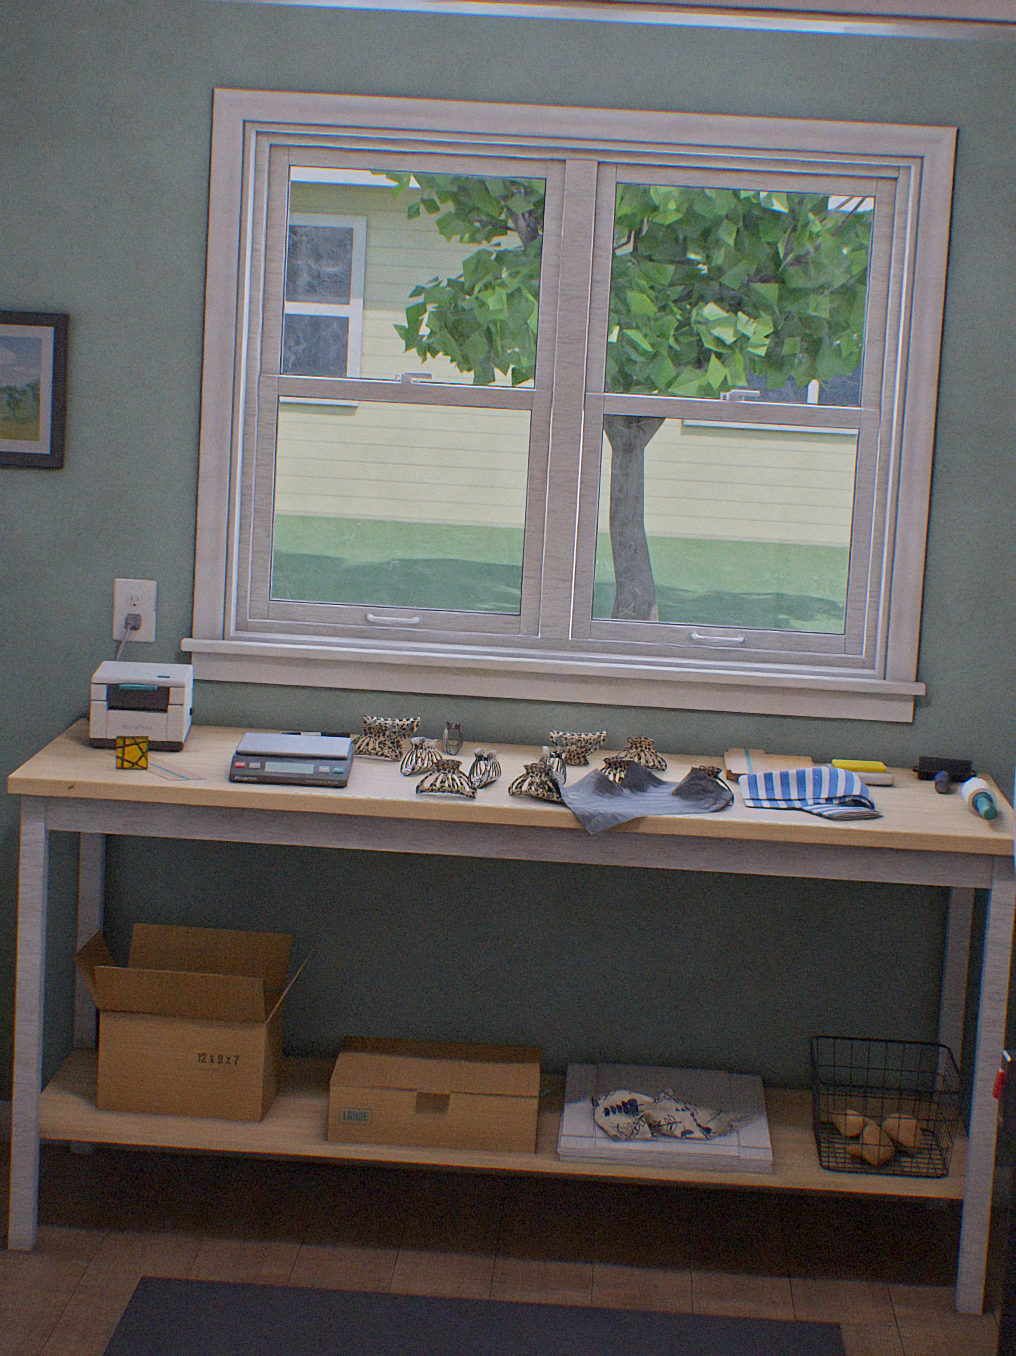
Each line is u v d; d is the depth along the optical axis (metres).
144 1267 5.257
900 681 5.725
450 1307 5.128
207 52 5.627
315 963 5.870
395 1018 5.879
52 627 5.798
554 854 5.165
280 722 5.804
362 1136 5.328
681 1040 5.859
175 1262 5.292
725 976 5.836
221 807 5.180
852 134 5.581
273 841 5.184
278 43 5.618
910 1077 5.848
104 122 5.654
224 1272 5.254
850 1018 5.837
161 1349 4.859
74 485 5.756
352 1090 5.317
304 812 5.174
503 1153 5.317
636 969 5.842
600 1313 5.139
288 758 5.251
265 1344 4.907
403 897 5.843
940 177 5.585
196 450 5.736
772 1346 5.025
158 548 5.766
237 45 5.622
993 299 5.626
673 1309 5.193
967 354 5.643
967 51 5.563
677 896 5.818
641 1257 5.457
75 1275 5.197
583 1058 5.873
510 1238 5.522
